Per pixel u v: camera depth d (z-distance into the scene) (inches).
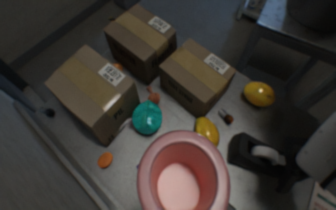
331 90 29.46
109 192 16.54
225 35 69.05
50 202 8.48
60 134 19.14
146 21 20.27
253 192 16.28
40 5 59.35
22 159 9.77
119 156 17.98
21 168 8.84
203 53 19.05
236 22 72.11
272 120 19.31
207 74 17.80
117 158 17.89
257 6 68.86
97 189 15.27
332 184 9.44
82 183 14.33
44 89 59.91
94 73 16.67
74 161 16.84
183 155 12.10
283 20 28.21
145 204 8.74
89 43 68.79
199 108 17.70
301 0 27.30
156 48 18.47
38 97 58.56
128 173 17.24
